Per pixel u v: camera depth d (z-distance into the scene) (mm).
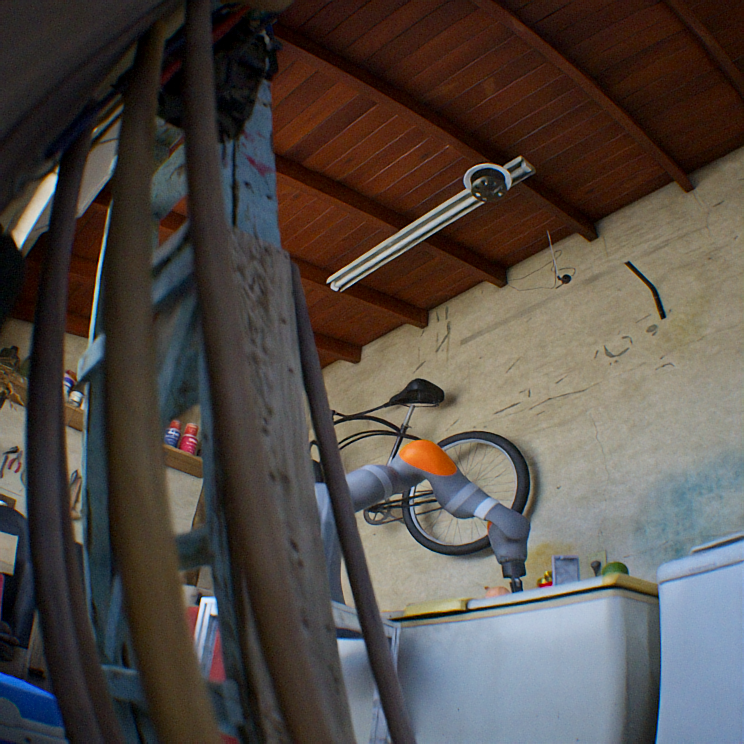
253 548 316
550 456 2632
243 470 330
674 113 2424
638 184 2917
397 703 586
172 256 1054
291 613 309
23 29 142
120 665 822
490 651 1437
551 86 2301
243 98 815
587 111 2440
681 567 1224
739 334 2201
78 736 320
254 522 321
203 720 229
